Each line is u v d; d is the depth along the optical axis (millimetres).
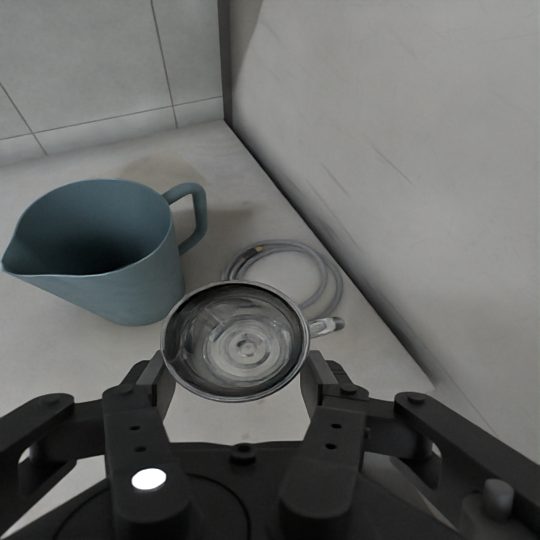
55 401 112
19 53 474
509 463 89
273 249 526
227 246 534
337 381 142
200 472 85
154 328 463
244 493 79
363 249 494
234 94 650
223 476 84
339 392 124
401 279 447
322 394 132
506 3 225
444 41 270
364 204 447
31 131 569
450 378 446
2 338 448
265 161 657
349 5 334
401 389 436
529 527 78
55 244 392
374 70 341
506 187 277
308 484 71
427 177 341
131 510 64
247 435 402
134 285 350
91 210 403
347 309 488
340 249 551
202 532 69
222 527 70
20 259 336
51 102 543
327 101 424
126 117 609
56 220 382
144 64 546
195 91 616
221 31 556
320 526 64
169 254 359
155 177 600
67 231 402
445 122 299
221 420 409
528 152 252
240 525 71
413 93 314
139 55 532
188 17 513
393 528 71
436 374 469
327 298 496
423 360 482
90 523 71
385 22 308
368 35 330
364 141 397
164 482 71
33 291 483
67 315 467
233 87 640
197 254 524
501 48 238
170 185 592
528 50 226
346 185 464
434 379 478
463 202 317
